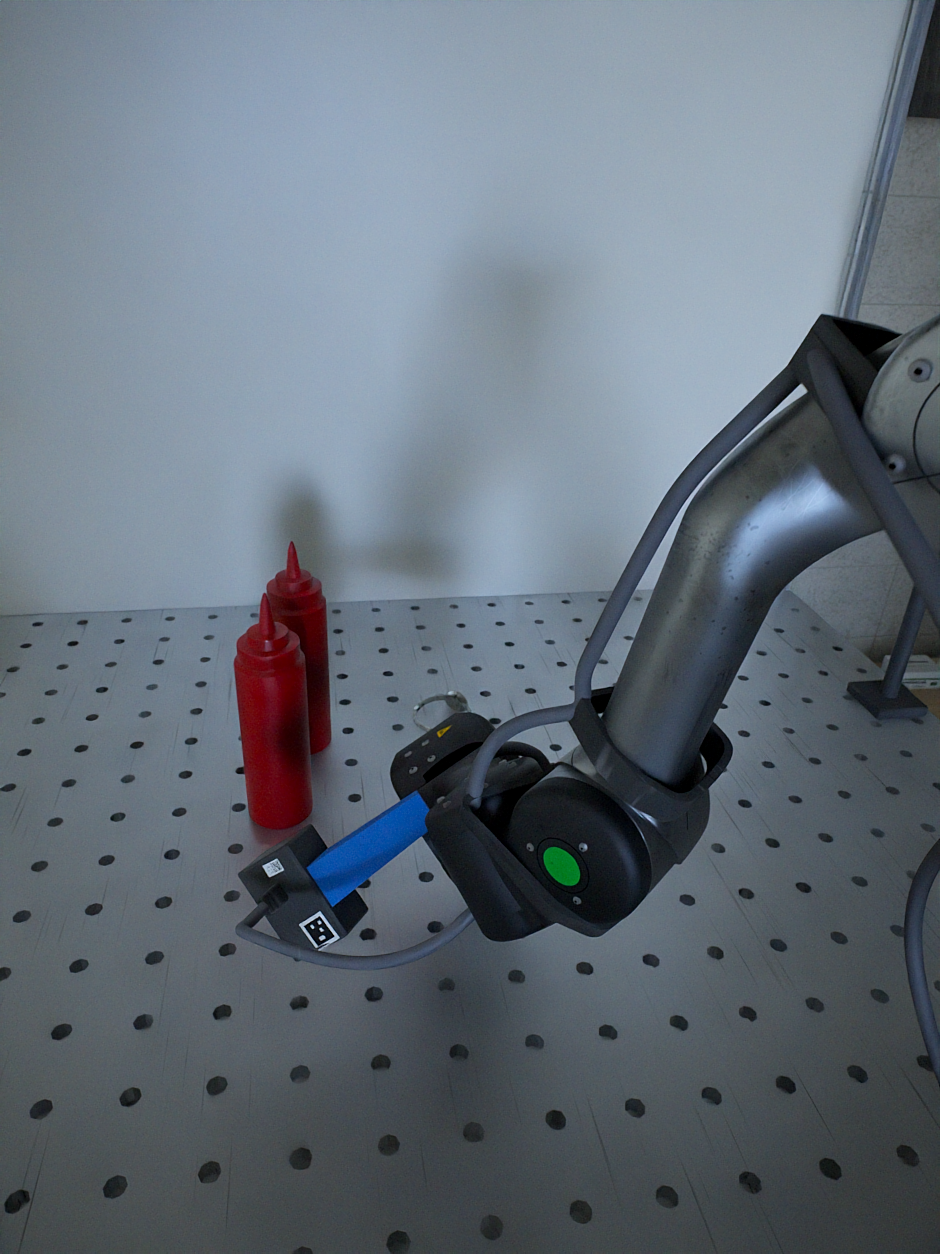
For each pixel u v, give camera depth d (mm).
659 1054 556
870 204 962
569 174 911
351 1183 478
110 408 942
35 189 834
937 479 216
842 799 794
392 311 946
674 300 995
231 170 855
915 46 897
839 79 914
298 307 927
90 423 946
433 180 891
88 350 910
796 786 808
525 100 871
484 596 1136
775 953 632
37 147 818
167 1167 481
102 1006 569
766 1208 475
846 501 269
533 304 969
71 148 823
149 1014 565
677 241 964
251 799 717
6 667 932
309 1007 575
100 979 588
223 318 919
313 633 757
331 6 806
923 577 197
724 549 282
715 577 286
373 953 617
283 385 963
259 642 649
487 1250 451
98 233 861
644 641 317
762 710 921
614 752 337
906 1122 523
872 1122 522
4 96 795
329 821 737
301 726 690
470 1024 569
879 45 905
